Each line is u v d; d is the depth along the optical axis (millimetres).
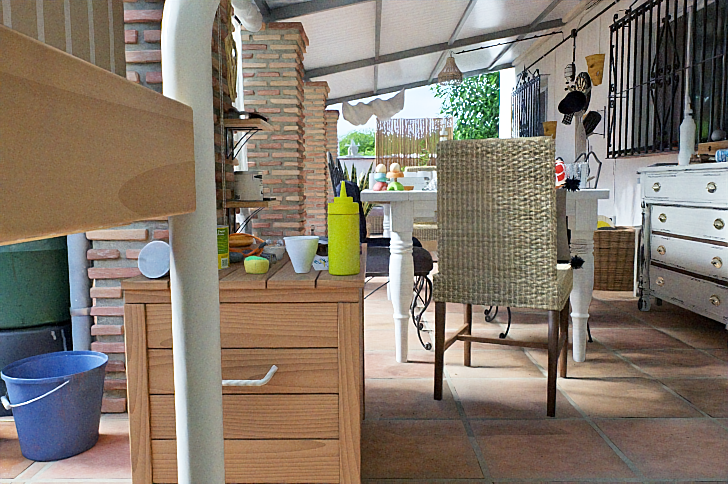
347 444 1260
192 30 254
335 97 9353
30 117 132
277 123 4431
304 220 4811
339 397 1251
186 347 265
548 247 1945
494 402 2147
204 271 264
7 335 2055
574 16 6578
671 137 4216
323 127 6860
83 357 1926
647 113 4570
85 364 1924
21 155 128
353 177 7151
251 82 4390
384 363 2627
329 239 1283
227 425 1267
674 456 1709
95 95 163
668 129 4890
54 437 1701
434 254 6737
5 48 123
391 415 2035
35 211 134
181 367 267
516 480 1582
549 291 1978
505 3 5742
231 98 2152
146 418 1262
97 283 2049
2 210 122
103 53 1727
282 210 4490
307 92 6823
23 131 129
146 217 201
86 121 158
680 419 1980
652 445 1782
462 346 2895
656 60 4412
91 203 160
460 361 2648
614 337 3036
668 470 1626
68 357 1924
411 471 1634
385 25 5669
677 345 2876
